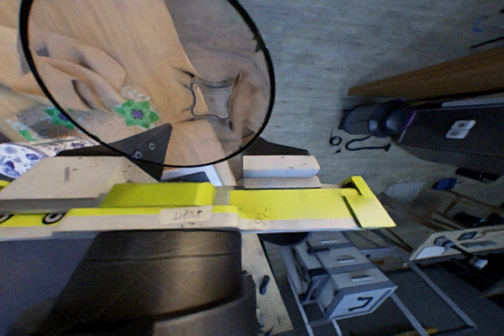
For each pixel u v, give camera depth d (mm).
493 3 1168
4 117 276
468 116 1083
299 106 1336
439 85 894
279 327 1056
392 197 2017
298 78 1227
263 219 64
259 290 705
